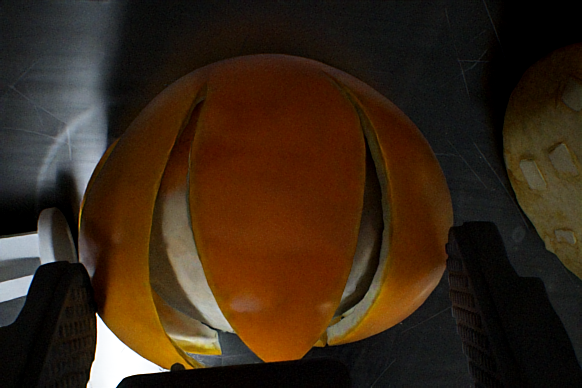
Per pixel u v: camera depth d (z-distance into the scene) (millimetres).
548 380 189
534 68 284
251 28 307
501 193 328
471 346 232
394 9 307
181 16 305
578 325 344
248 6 305
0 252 307
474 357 224
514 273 227
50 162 319
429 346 345
